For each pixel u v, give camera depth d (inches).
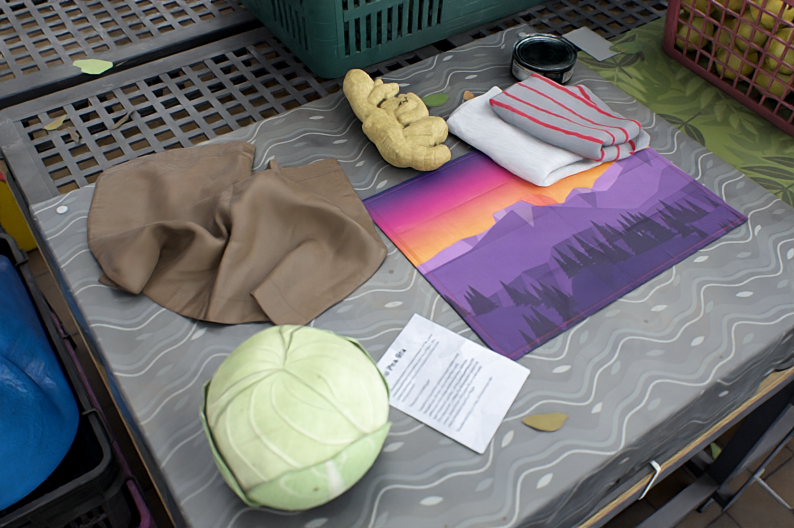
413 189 32.64
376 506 23.04
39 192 33.07
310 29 37.18
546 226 31.28
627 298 28.86
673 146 35.16
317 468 20.25
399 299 28.58
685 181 33.37
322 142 34.82
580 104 35.62
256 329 27.49
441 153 32.52
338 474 20.67
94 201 31.72
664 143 35.29
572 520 25.47
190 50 40.85
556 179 32.91
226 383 21.38
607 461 24.31
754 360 27.43
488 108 35.39
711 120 37.51
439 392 25.76
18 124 36.26
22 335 44.43
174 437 24.49
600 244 30.65
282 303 27.97
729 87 38.49
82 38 41.48
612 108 37.05
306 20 37.02
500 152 33.41
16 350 44.06
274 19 40.64
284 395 20.56
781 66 35.62
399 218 31.42
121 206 31.55
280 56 40.72
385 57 40.33
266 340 22.12
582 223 31.44
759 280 29.63
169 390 25.67
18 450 40.93
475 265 29.73
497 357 26.75
